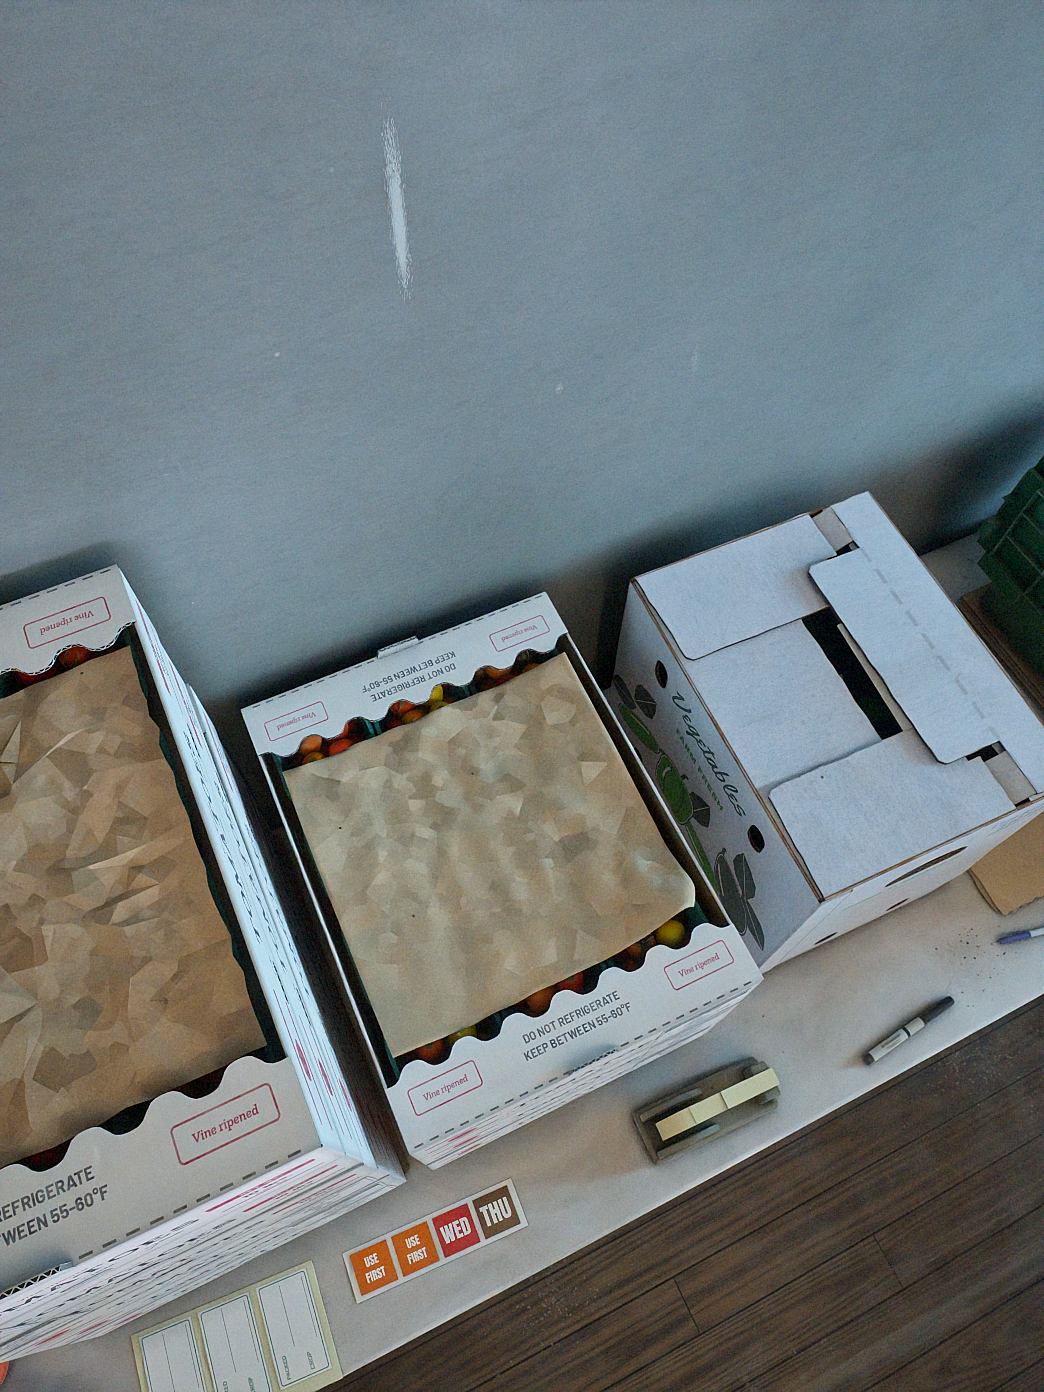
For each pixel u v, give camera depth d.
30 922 0.664
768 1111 1.160
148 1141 0.597
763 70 0.706
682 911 0.986
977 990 1.244
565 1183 1.141
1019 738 1.020
